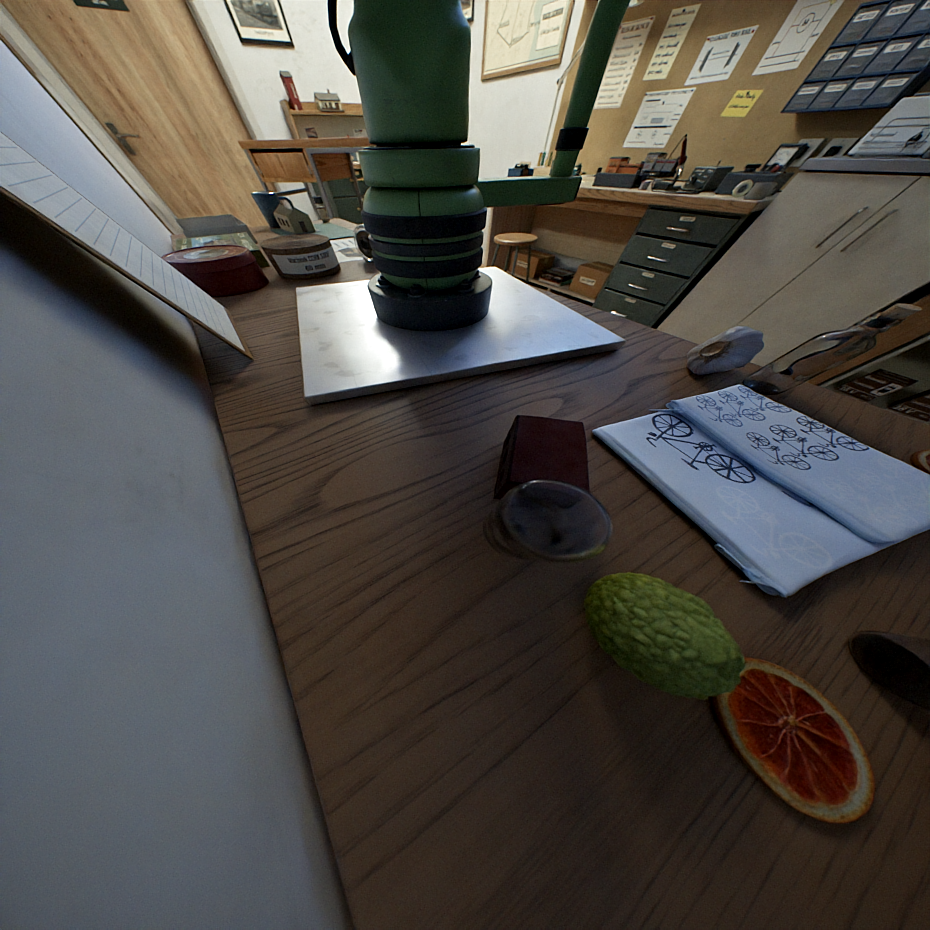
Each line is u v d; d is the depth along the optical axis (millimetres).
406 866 93
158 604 112
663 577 153
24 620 78
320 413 251
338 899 99
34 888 56
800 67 975
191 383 283
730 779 104
